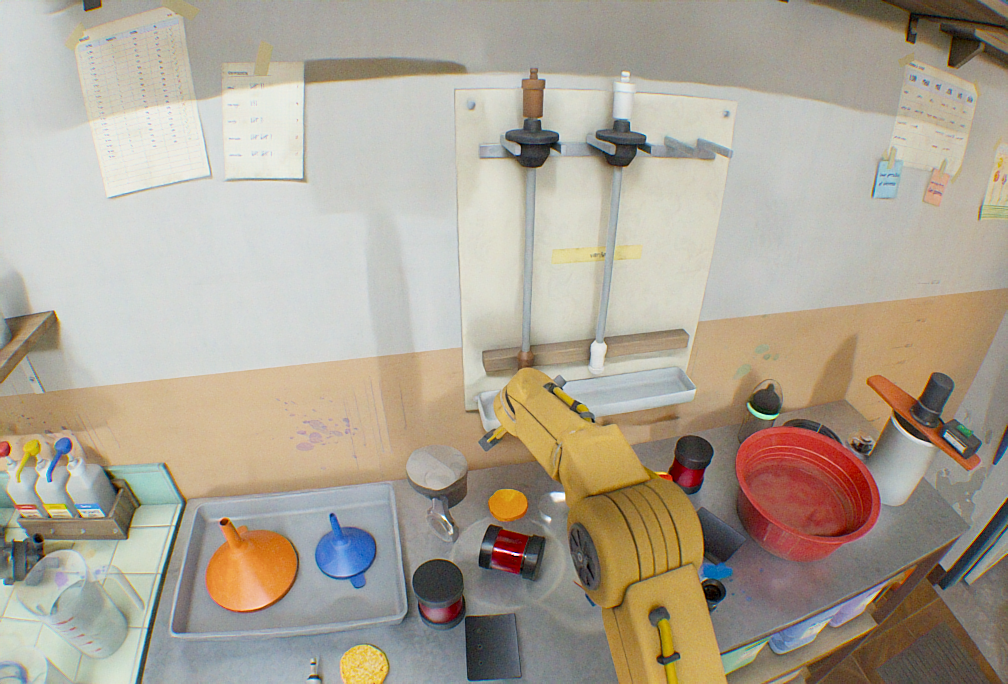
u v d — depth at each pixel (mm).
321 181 625
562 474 356
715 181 724
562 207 700
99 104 492
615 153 612
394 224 678
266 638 623
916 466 752
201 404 758
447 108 610
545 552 784
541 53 595
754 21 611
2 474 718
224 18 487
